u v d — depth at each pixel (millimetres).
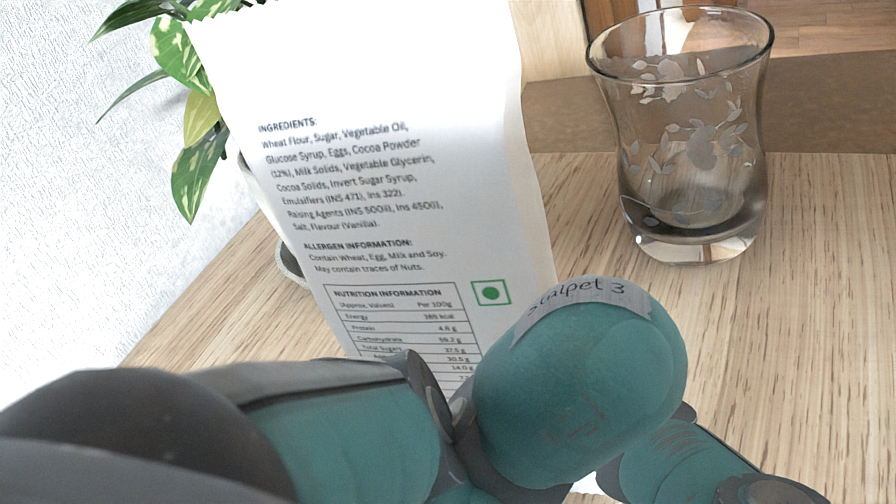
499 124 137
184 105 436
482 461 83
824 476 214
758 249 309
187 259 446
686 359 76
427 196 148
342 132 147
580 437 74
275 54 150
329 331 353
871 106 1112
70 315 369
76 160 368
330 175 153
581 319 73
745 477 94
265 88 153
